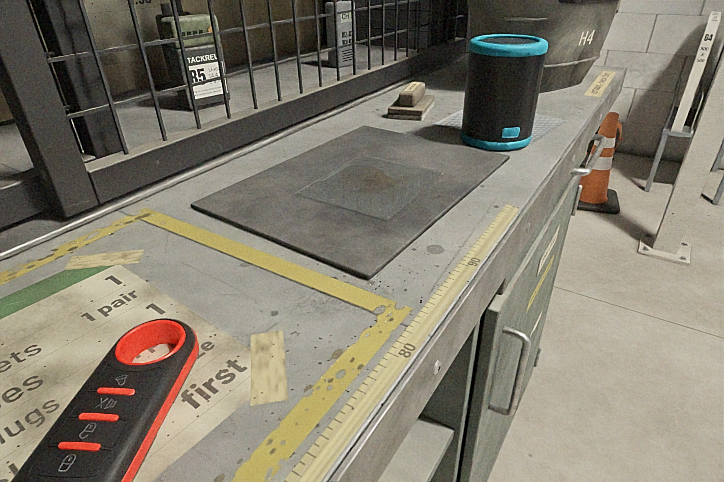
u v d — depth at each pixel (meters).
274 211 0.383
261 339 0.260
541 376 1.414
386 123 0.598
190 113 0.649
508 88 0.469
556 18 0.640
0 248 0.337
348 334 0.264
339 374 0.239
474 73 0.482
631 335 1.560
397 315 0.276
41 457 0.182
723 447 1.203
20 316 0.280
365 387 0.230
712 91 1.641
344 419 0.215
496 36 0.508
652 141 2.866
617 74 0.823
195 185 0.442
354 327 0.269
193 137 0.448
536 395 1.353
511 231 0.360
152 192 0.422
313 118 0.601
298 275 0.313
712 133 1.696
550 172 0.456
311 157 0.486
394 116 0.611
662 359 1.466
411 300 0.290
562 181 0.525
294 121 0.567
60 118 0.343
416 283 0.305
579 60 0.707
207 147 0.465
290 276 0.312
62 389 0.232
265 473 0.193
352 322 0.273
